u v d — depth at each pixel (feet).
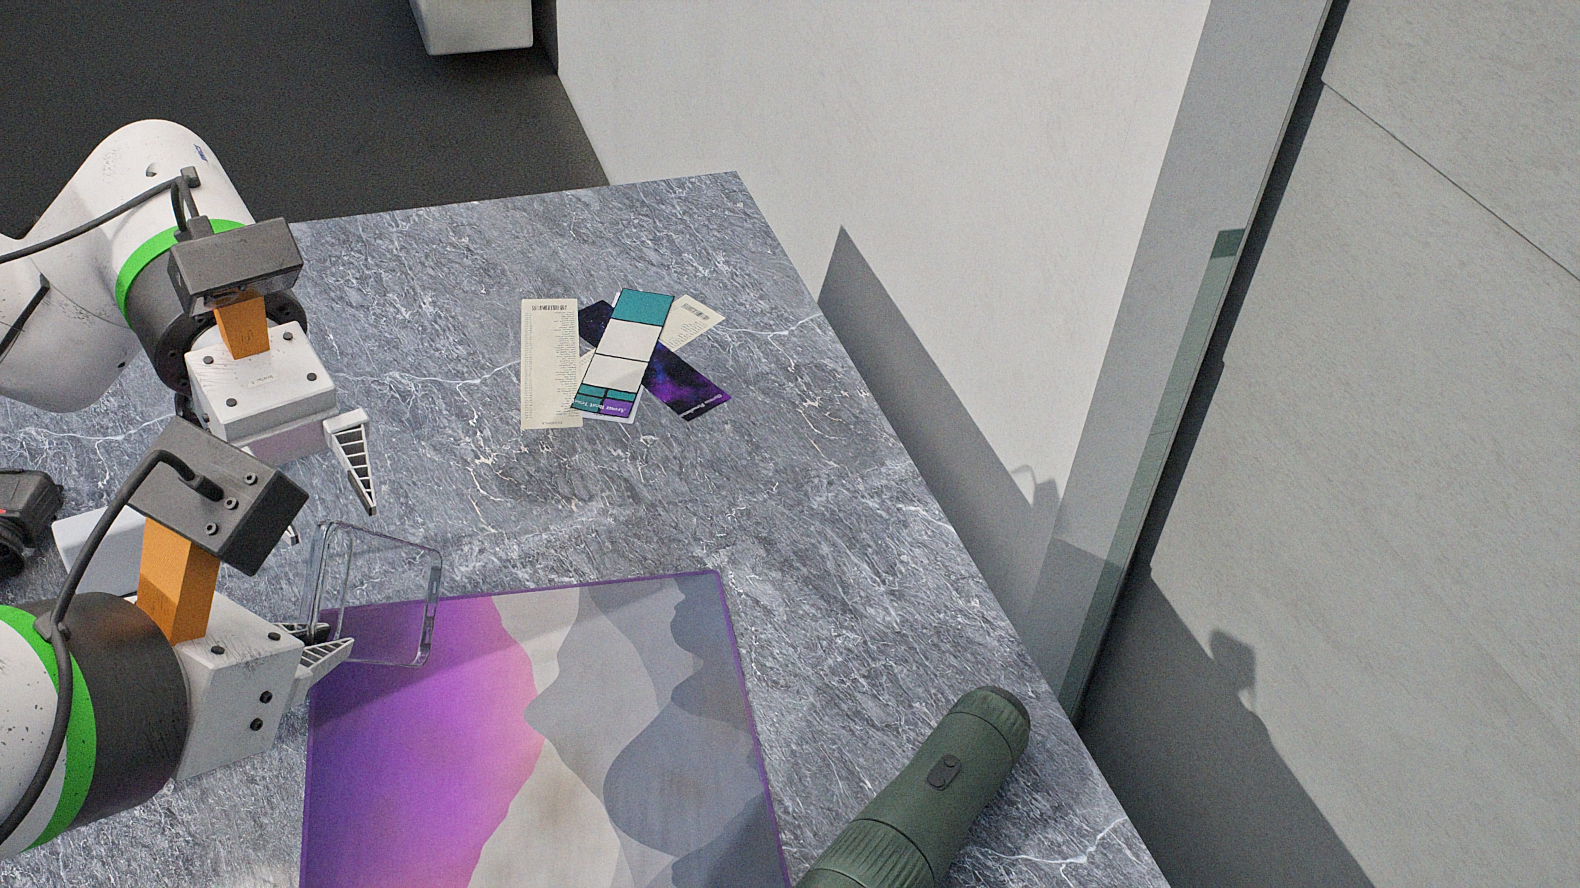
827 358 4.977
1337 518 4.334
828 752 3.694
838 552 4.253
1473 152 3.507
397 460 4.414
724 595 4.086
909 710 3.819
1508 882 3.908
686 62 8.509
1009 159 4.823
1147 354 4.517
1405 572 4.087
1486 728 3.886
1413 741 4.180
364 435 2.822
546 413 4.635
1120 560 5.289
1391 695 4.238
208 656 2.054
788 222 7.202
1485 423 3.661
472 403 4.648
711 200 5.716
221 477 2.003
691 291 5.224
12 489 3.906
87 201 2.962
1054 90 4.457
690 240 5.482
